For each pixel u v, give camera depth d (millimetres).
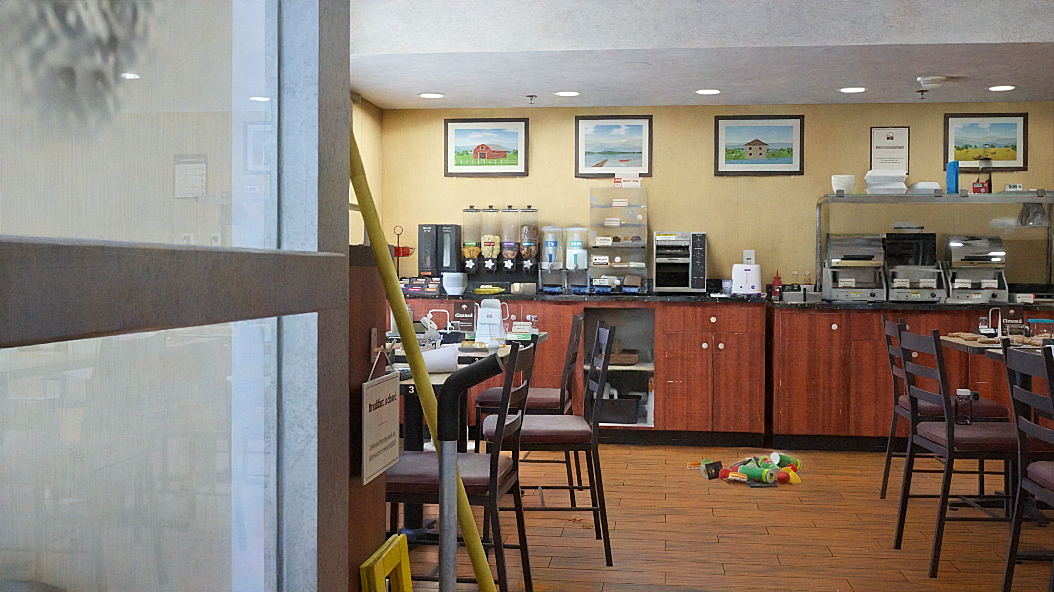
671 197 7076
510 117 7201
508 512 4726
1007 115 6782
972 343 4660
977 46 5154
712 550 4100
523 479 5476
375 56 5505
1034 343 4462
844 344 6320
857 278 6587
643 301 6512
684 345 6467
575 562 3920
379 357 1661
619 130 7101
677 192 7071
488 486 2960
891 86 6283
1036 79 6014
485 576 1566
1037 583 3677
